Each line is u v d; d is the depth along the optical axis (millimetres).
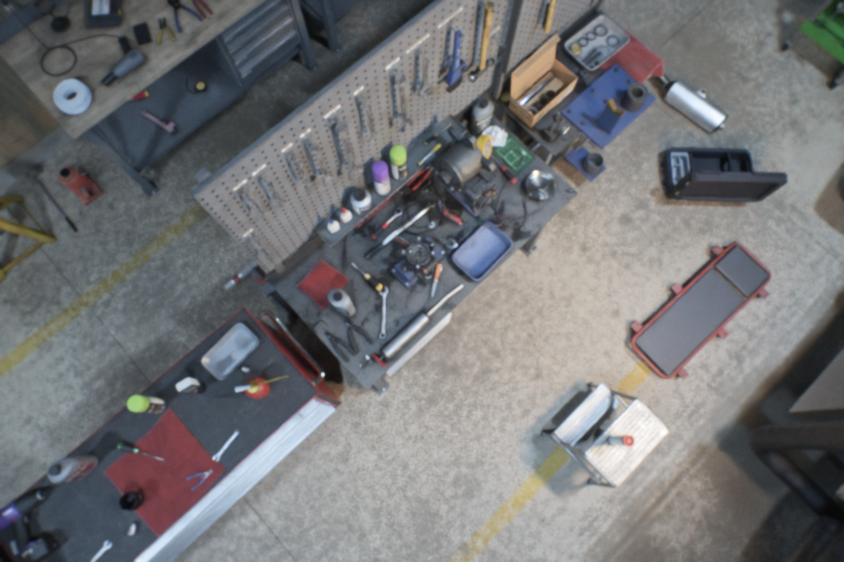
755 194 3678
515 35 2551
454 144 2560
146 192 3858
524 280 3737
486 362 3595
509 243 2823
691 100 3946
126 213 3824
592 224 3844
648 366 3601
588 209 3872
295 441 2927
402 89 2073
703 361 3614
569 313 3683
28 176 3884
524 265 3763
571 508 3379
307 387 2587
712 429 3506
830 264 3791
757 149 4004
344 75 1835
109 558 2395
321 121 1925
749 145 4011
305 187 2092
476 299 3700
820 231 3851
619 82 3086
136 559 2410
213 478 2480
